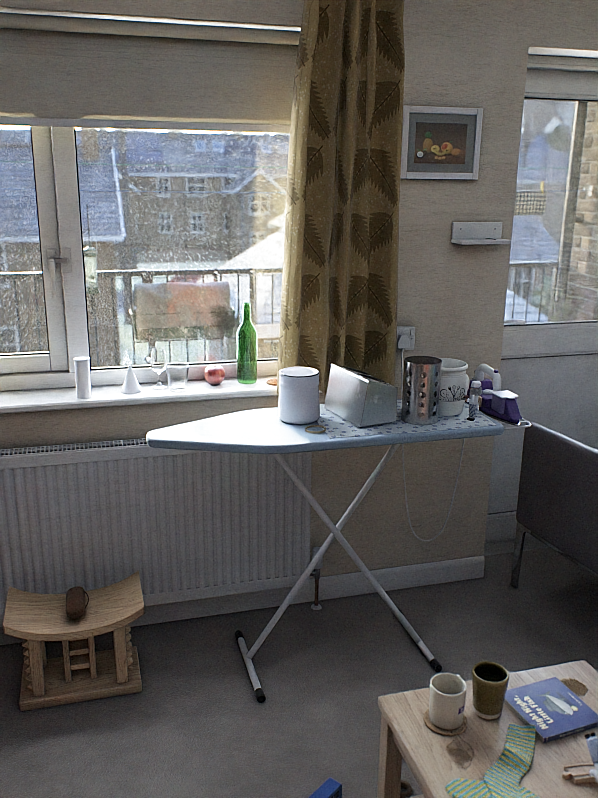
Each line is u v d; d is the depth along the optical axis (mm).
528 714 1803
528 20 2698
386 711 1829
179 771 2224
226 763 2256
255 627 2923
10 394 2671
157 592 2811
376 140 2616
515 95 2761
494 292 2957
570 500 2832
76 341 2719
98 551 2704
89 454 2598
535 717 1793
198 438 2330
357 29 2414
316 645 2818
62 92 2415
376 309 2793
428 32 2615
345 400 2506
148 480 2684
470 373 3028
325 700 2529
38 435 2634
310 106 2525
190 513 2759
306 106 2446
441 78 2671
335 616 3002
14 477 2553
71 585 2713
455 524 3208
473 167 2771
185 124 2532
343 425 2463
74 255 2637
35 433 2630
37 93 2397
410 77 2641
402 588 3207
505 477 3520
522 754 1680
